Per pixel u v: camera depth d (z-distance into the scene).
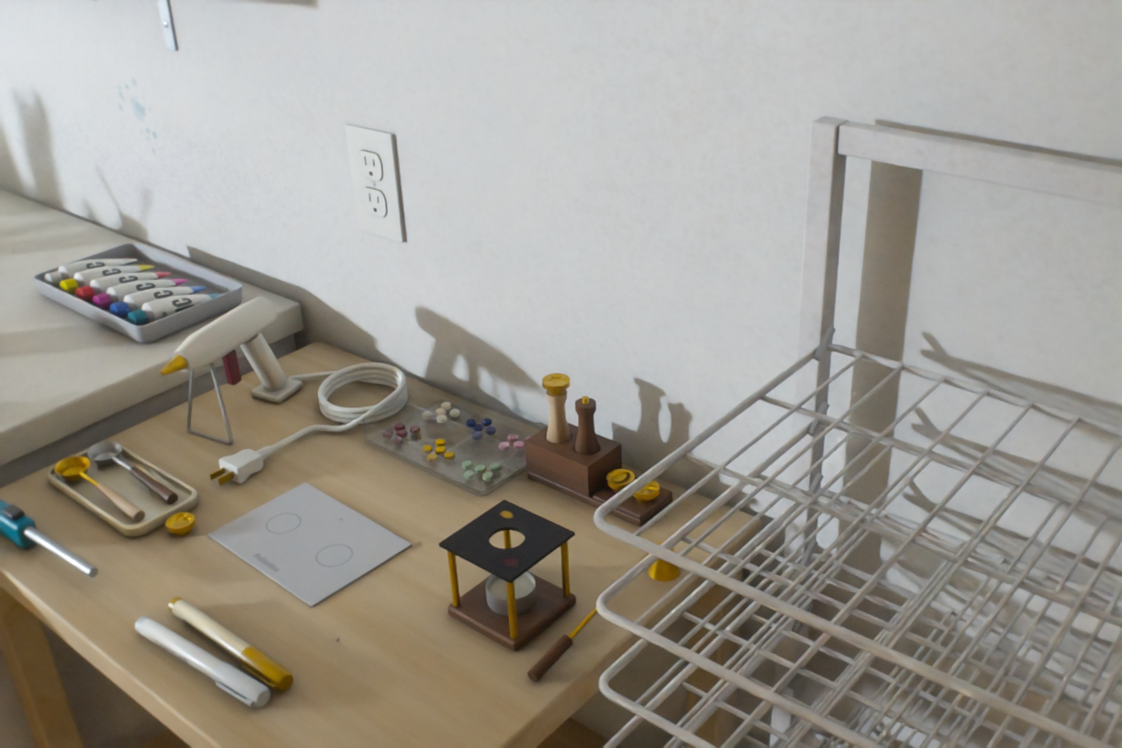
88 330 1.269
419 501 1.013
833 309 0.820
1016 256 0.744
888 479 0.881
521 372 1.119
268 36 1.178
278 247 1.318
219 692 0.807
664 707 1.176
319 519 0.991
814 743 1.049
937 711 0.937
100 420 1.152
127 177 1.493
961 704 0.918
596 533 0.961
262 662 0.812
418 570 0.925
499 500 1.010
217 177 1.347
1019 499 0.812
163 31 1.298
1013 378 0.779
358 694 0.801
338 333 1.304
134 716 1.301
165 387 1.202
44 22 1.483
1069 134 0.692
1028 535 0.818
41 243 1.526
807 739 1.053
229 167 1.321
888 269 0.811
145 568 0.940
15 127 1.662
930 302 0.799
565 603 0.867
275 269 1.340
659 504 0.979
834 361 0.872
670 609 0.884
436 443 1.085
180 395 1.231
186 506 1.006
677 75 0.865
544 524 0.858
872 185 0.793
